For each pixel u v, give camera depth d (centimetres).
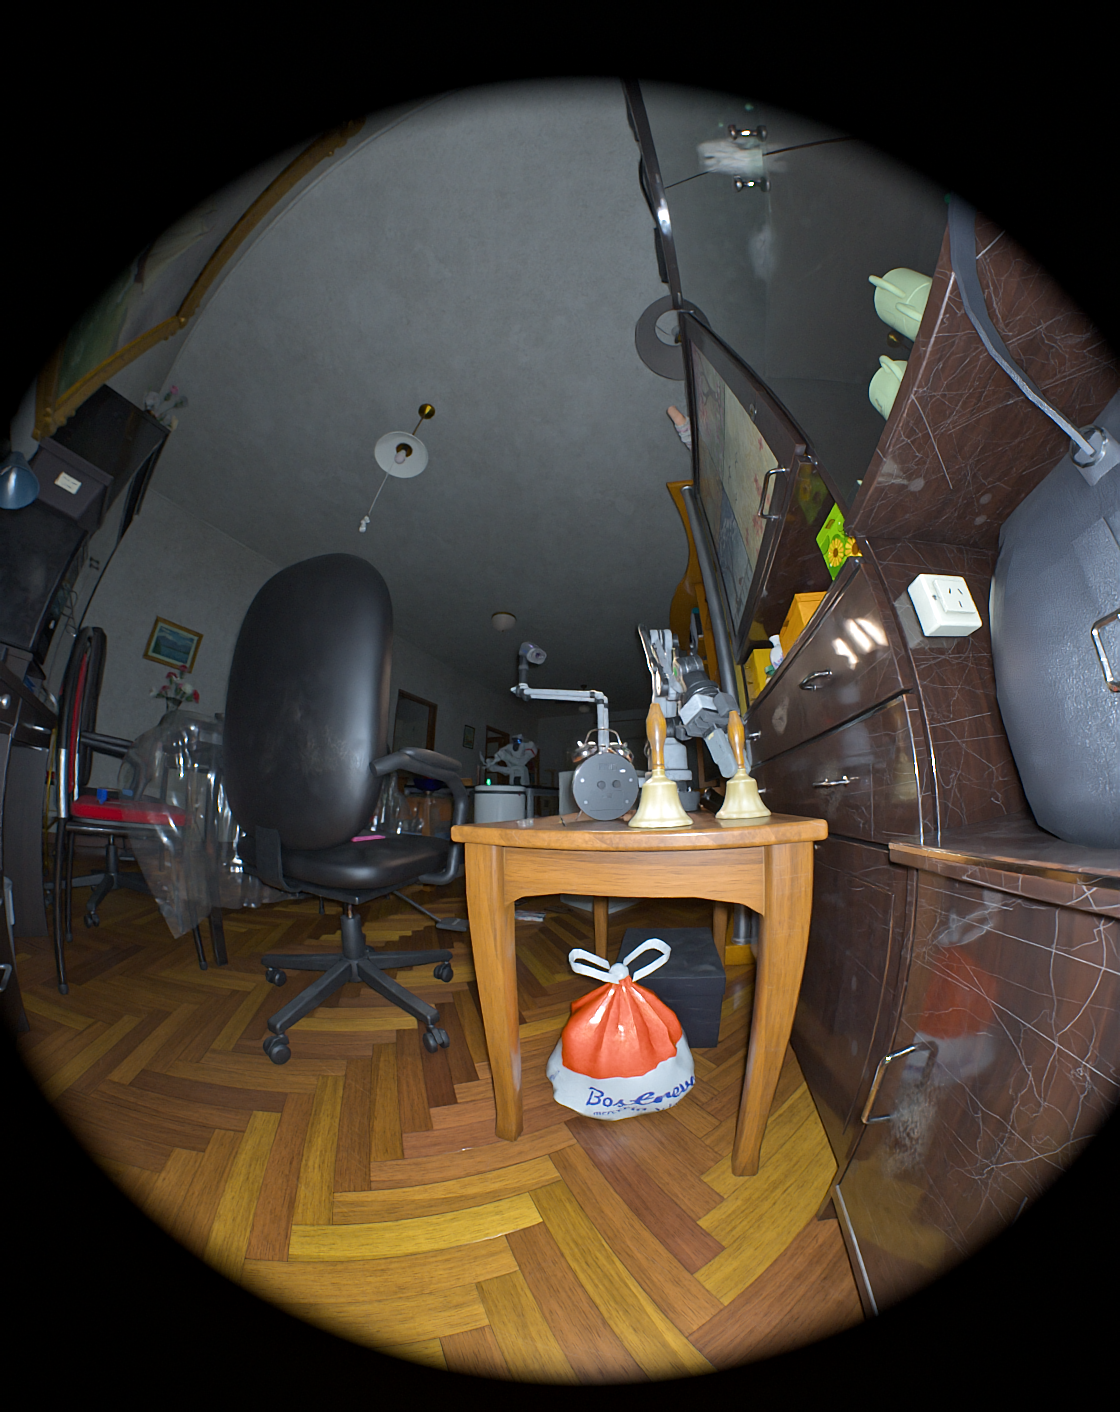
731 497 73.1
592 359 113.2
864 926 27.3
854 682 32.4
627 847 33.5
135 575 99.4
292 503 170.6
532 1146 28.0
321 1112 23.9
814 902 43.2
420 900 160.6
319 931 96.6
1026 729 8.8
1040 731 7.7
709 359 48.1
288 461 135.1
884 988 20.6
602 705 93.8
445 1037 51.2
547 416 149.1
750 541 66.9
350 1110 26.9
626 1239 11.7
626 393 133.8
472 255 52.2
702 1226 12.1
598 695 94.5
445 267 55.2
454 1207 14.8
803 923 27.5
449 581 309.0
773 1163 19.3
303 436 122.3
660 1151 26.3
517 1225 13.6
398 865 57.7
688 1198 16.9
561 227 43.7
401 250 41.2
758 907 30.9
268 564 221.2
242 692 47.7
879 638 25.9
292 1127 18.3
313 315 55.4
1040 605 6.8
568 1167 24.1
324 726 48.0
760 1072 24.6
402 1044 49.1
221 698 187.4
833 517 37.7
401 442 118.4
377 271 47.3
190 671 157.2
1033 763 8.4
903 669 23.4
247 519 166.4
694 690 52.2
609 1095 35.4
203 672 169.9
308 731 47.2
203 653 168.7
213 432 86.2
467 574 301.1
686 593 223.9
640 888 35.2
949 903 13.9
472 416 143.4
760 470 48.1
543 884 38.4
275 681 47.1
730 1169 20.4
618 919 144.7
